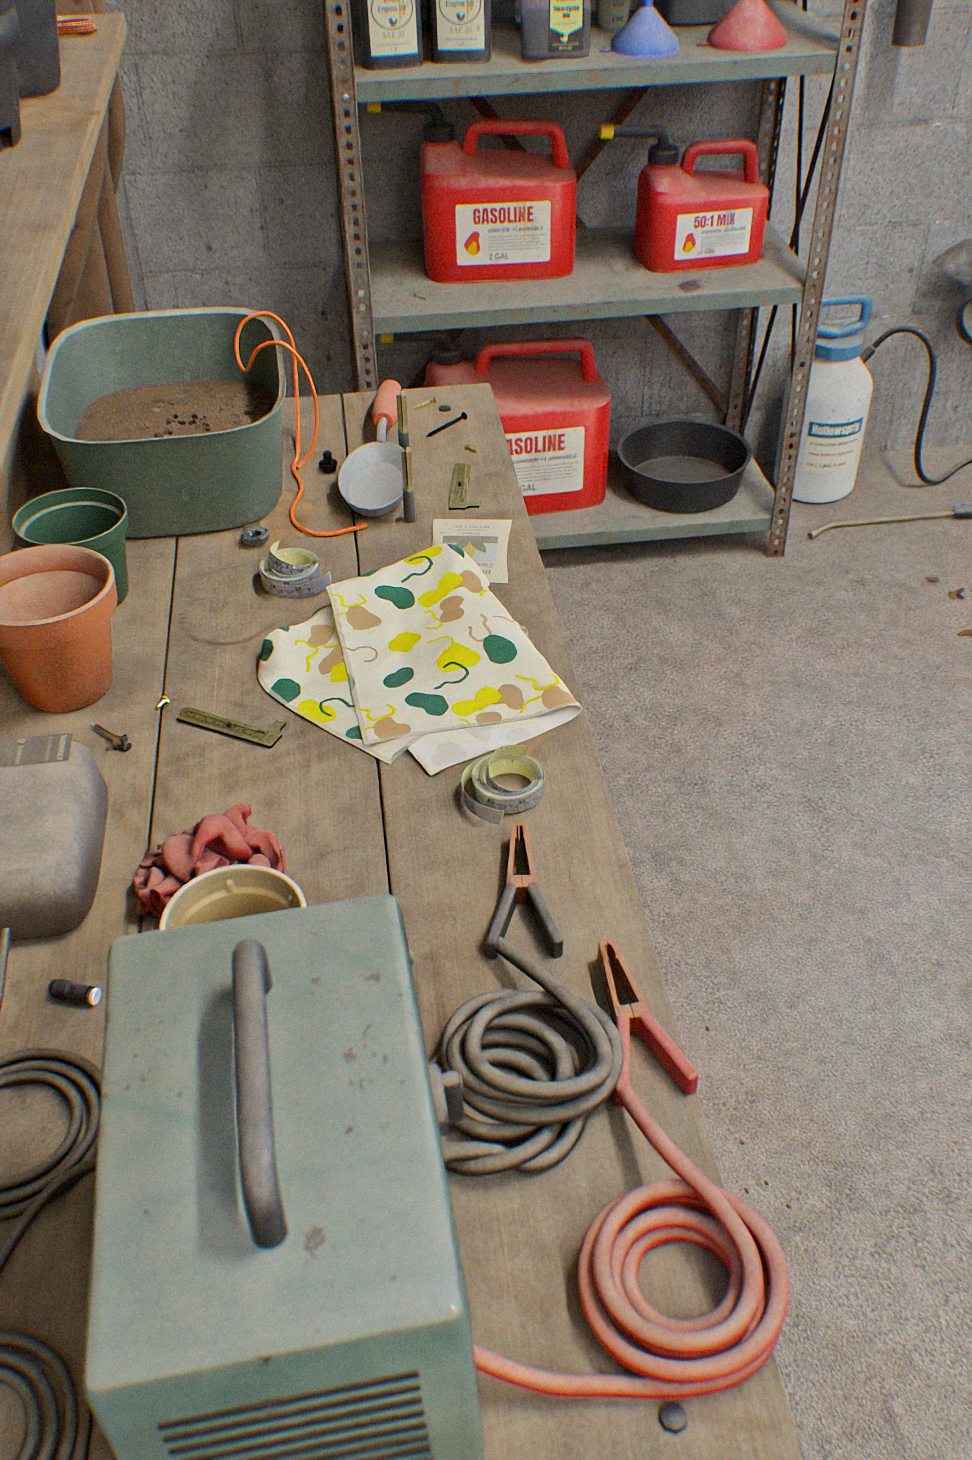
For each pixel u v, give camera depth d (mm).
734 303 2588
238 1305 575
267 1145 584
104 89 1176
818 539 3019
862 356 2991
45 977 956
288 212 2785
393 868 1030
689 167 2595
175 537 1407
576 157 2786
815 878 2223
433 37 2316
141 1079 665
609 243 2780
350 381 3031
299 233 2814
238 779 1113
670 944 2120
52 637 1109
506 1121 831
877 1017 2005
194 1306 576
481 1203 814
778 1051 1961
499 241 2587
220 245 2810
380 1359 574
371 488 1470
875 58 2739
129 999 703
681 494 2878
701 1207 791
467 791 1095
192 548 1389
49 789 1015
